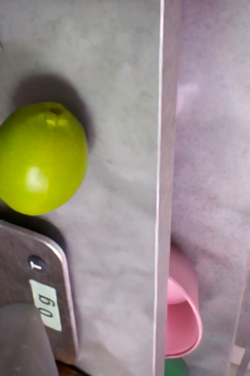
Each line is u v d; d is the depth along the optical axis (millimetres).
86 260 436
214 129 804
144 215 373
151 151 334
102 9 289
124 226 389
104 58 307
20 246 432
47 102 317
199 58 744
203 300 1061
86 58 313
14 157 305
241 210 877
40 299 469
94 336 504
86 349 527
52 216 420
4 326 132
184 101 796
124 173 356
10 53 337
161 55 290
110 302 457
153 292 422
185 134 833
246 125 775
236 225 902
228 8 683
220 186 866
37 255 429
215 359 1165
